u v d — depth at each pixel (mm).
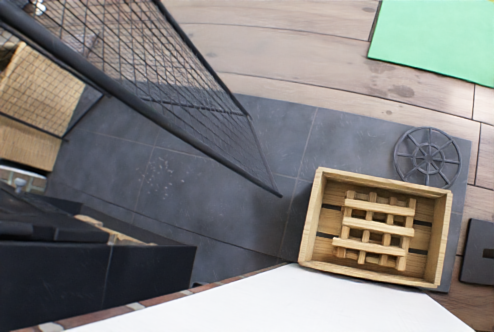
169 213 677
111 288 370
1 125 467
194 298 221
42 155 625
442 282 676
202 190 695
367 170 725
